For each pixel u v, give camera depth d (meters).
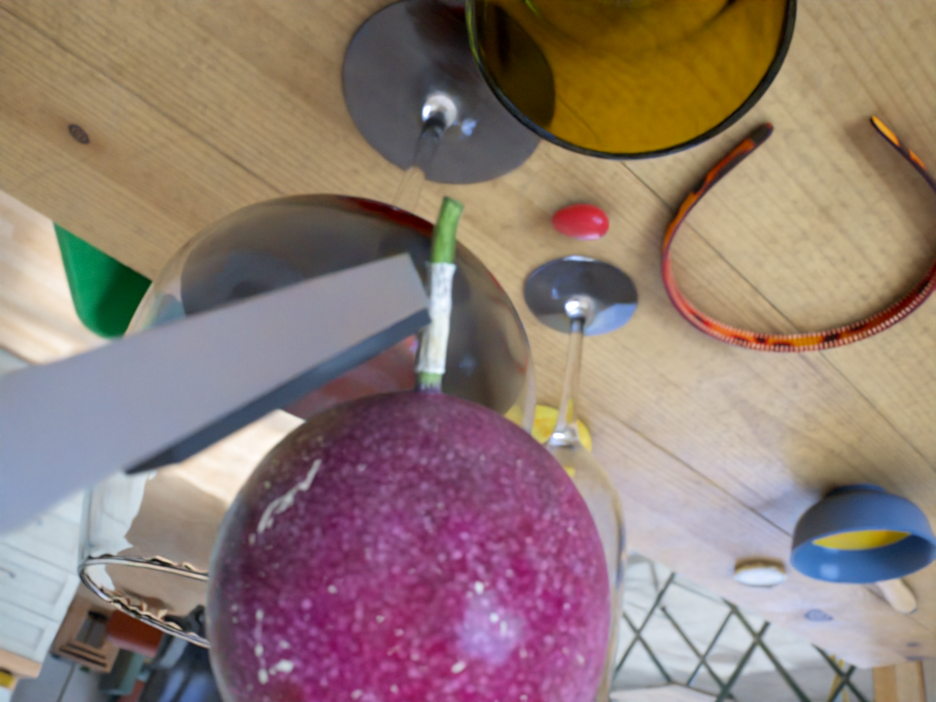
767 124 0.247
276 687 0.056
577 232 0.294
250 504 0.064
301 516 0.059
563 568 0.061
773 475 0.449
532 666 0.057
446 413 0.068
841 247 0.289
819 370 0.356
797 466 0.435
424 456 0.062
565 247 0.322
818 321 0.328
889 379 0.351
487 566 0.057
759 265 0.307
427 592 0.055
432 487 0.060
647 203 0.292
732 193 0.279
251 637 0.057
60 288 1.765
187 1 0.253
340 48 0.260
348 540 0.057
